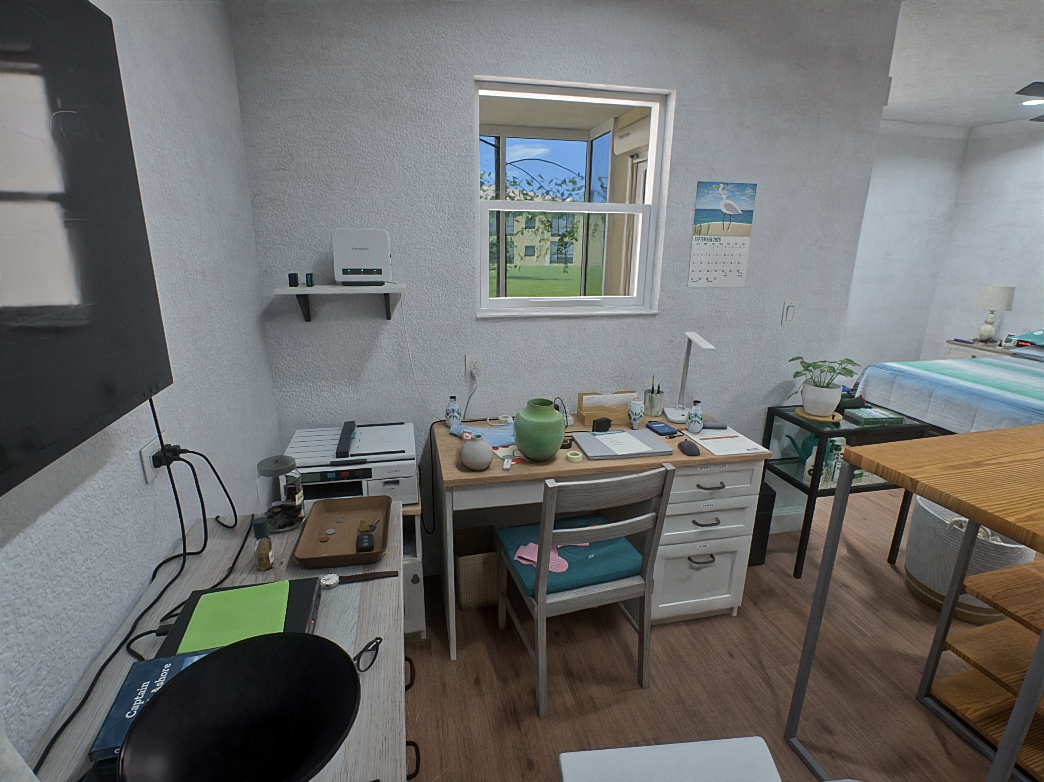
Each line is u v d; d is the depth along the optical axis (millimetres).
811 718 1678
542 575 1563
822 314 2455
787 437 2467
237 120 1714
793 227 2298
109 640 859
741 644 1990
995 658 1592
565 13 1872
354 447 1860
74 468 794
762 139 2157
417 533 1876
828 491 2272
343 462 1749
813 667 1882
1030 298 4543
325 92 1785
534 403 1818
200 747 387
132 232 792
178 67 1253
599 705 1724
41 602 706
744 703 1734
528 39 1871
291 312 1959
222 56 1586
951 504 1085
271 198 1840
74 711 701
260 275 1901
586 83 1957
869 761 1536
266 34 1703
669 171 2112
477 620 2106
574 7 1873
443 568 2104
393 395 2129
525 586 1648
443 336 2105
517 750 1568
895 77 3443
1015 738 990
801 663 1517
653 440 1948
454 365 2148
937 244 5227
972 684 1729
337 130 1824
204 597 856
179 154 1240
